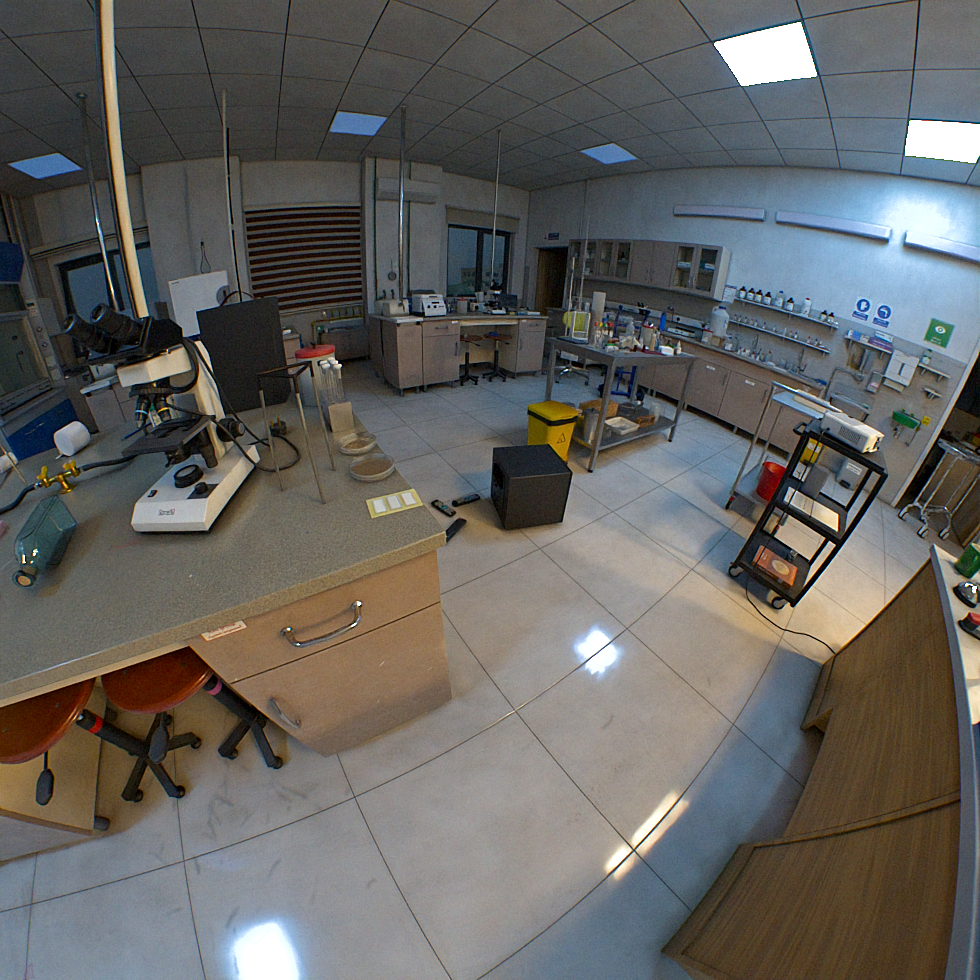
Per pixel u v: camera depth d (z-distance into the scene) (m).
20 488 0.480
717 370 3.301
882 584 1.400
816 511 1.168
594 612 1.377
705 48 0.985
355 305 4.780
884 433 2.217
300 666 0.510
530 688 1.084
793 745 0.783
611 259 4.172
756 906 0.321
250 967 0.272
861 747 0.456
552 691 1.075
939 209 1.078
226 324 0.762
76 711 0.342
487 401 3.502
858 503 2.266
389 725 0.821
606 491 2.181
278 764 0.740
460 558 1.620
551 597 1.444
